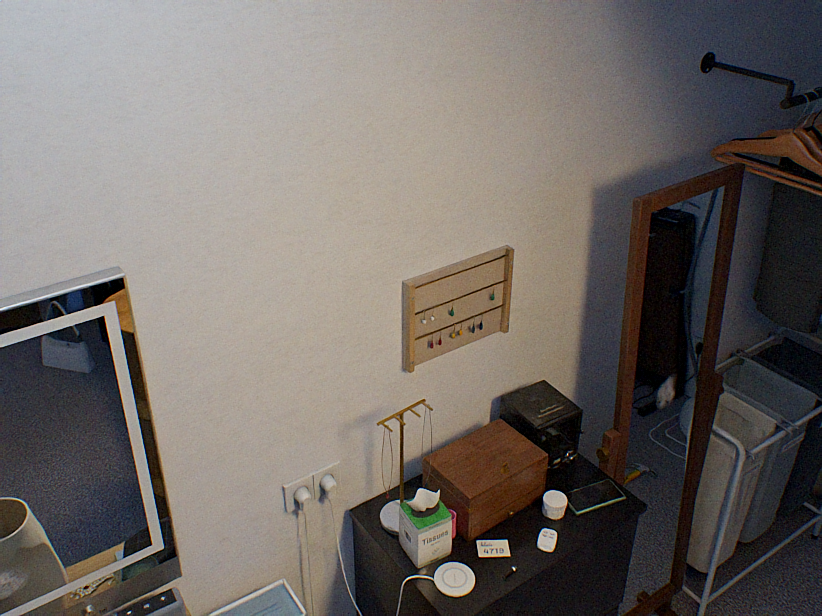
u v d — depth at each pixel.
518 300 2.144
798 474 2.920
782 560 3.091
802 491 3.000
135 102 1.354
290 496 1.930
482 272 1.999
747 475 2.608
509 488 1.987
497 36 1.744
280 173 1.570
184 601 1.883
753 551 3.130
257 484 1.867
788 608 2.903
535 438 2.093
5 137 1.260
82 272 1.420
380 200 1.740
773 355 3.031
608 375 2.551
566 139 2.000
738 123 2.404
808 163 2.098
